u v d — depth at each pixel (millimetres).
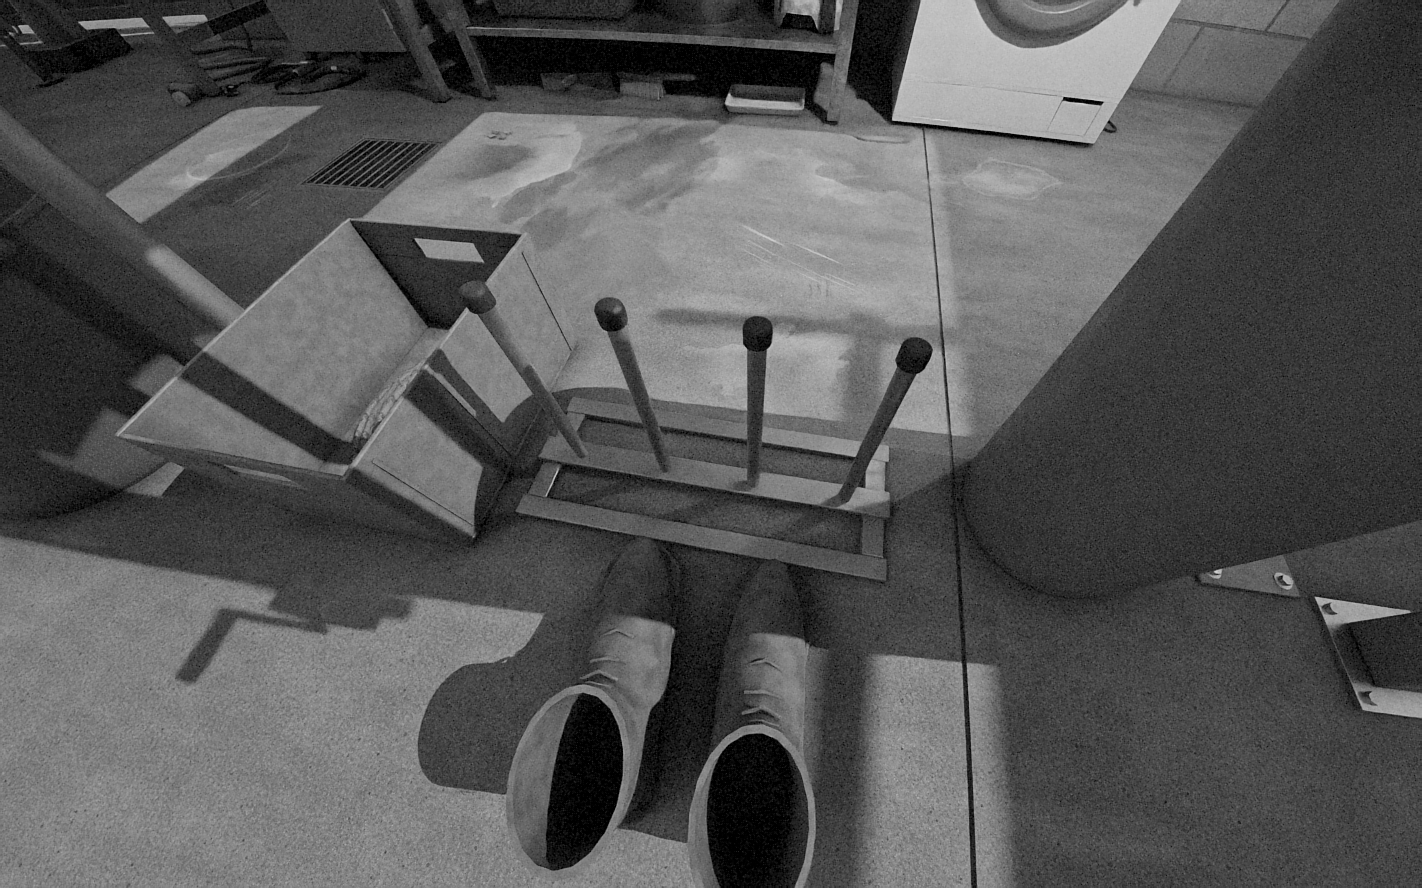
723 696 395
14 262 426
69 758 421
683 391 706
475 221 969
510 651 497
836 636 510
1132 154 1184
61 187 372
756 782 411
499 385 565
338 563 549
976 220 982
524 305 592
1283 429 238
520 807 298
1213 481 286
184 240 944
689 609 526
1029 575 513
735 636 438
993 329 790
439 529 495
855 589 540
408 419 432
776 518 590
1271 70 1326
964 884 391
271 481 434
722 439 657
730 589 539
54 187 369
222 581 532
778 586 470
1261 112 233
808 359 746
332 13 1140
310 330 567
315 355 579
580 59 1538
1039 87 1097
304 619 510
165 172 1128
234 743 439
